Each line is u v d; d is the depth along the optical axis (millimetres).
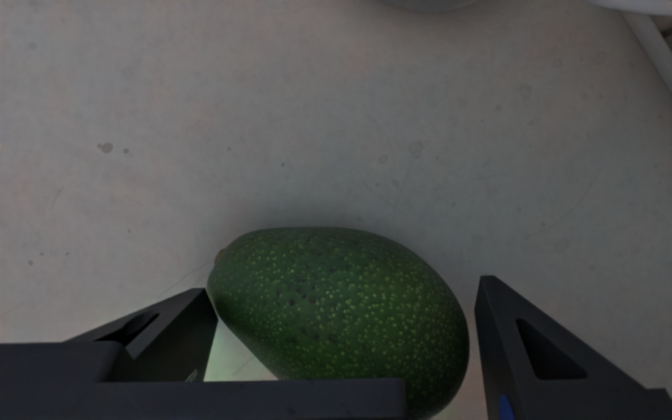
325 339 110
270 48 167
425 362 110
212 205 165
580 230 175
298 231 134
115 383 78
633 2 119
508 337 107
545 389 95
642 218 177
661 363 177
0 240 159
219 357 164
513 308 114
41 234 160
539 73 175
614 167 177
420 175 171
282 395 73
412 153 171
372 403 71
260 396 74
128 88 163
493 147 173
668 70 178
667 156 179
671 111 179
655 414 88
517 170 174
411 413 114
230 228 165
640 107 178
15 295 159
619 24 178
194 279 164
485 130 173
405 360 108
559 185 175
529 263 173
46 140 161
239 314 127
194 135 165
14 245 159
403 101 171
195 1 166
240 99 166
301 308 114
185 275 164
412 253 130
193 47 165
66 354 84
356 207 169
